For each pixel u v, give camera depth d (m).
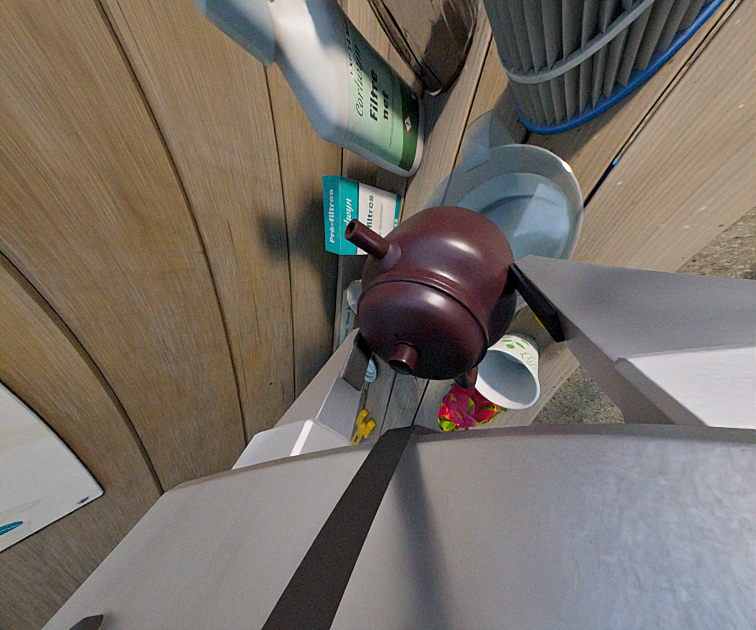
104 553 0.479
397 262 0.081
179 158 0.292
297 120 0.354
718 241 0.698
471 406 0.334
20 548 0.395
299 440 0.063
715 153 0.209
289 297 0.471
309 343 0.577
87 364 0.326
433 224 0.081
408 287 0.071
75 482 0.384
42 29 0.234
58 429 0.345
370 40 0.357
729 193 0.208
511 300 0.081
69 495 0.389
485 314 0.079
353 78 0.251
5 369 0.295
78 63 0.244
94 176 0.265
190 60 0.277
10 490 0.348
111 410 0.366
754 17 0.199
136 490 0.454
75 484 0.385
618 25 0.159
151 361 0.362
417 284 0.070
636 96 0.225
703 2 0.187
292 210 0.398
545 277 0.063
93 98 0.252
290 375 0.582
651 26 0.183
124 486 0.437
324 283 0.523
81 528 0.430
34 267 0.271
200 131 0.295
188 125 0.288
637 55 0.205
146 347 0.350
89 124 0.255
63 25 0.238
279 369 0.545
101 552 0.474
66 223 0.268
